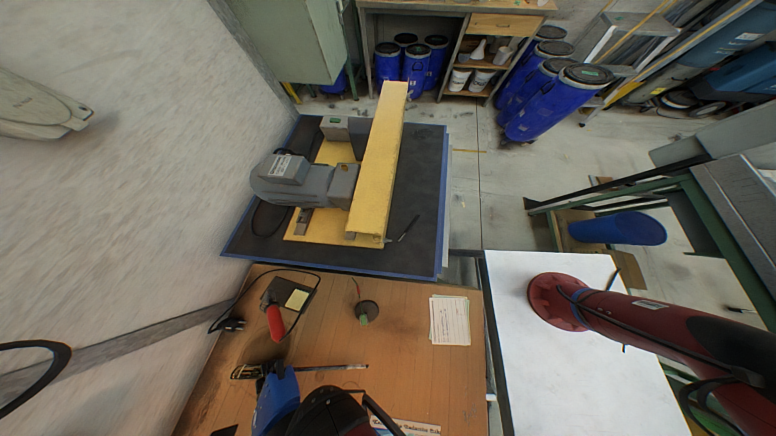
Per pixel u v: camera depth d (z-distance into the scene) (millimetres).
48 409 208
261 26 341
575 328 411
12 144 163
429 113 1961
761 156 584
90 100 198
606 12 1386
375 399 361
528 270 480
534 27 1269
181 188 296
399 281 455
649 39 1559
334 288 448
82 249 211
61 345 165
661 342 222
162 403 328
